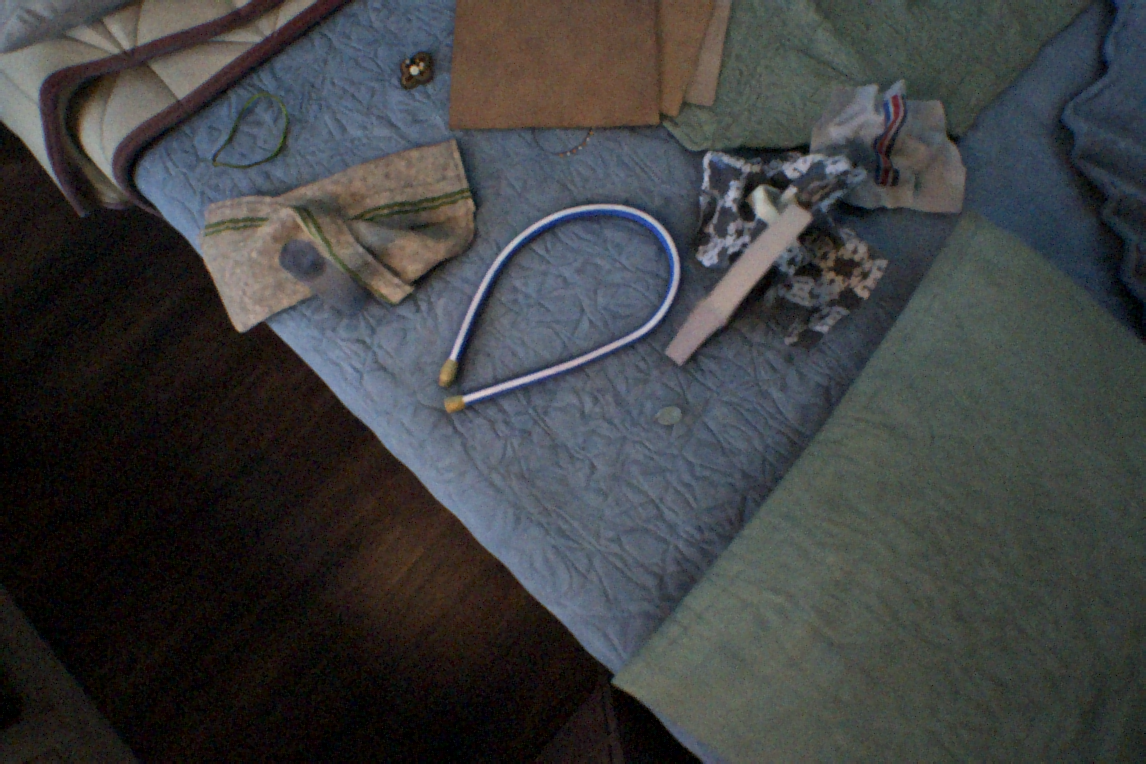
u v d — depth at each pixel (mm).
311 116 697
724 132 685
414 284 646
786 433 619
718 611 483
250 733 1096
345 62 715
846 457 507
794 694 445
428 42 720
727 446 615
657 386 628
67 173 722
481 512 603
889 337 572
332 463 1209
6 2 543
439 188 664
